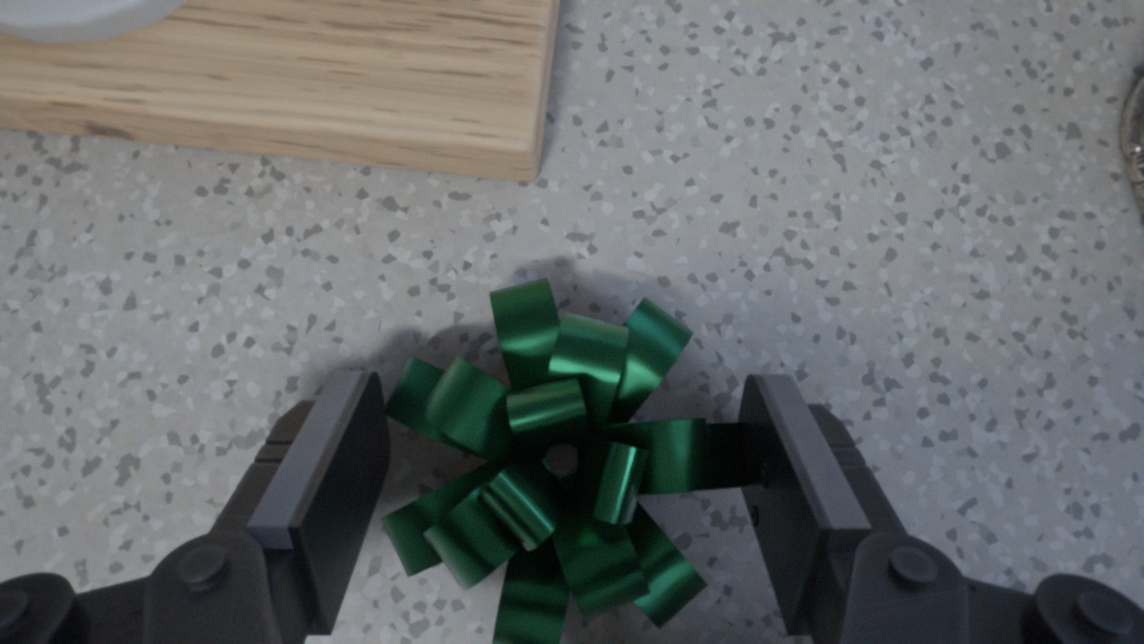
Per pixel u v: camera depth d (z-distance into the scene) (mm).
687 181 133
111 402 124
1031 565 122
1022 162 135
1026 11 140
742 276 130
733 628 119
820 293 129
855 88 137
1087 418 126
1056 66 138
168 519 120
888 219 132
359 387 104
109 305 127
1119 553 122
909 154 135
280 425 101
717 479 107
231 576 71
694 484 98
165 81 115
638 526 107
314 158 129
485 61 117
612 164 133
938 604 70
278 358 126
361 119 115
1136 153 133
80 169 131
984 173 134
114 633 70
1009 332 129
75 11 110
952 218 132
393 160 126
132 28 116
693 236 131
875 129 135
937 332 129
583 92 135
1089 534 123
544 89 123
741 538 122
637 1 139
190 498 121
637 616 119
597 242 130
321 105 115
